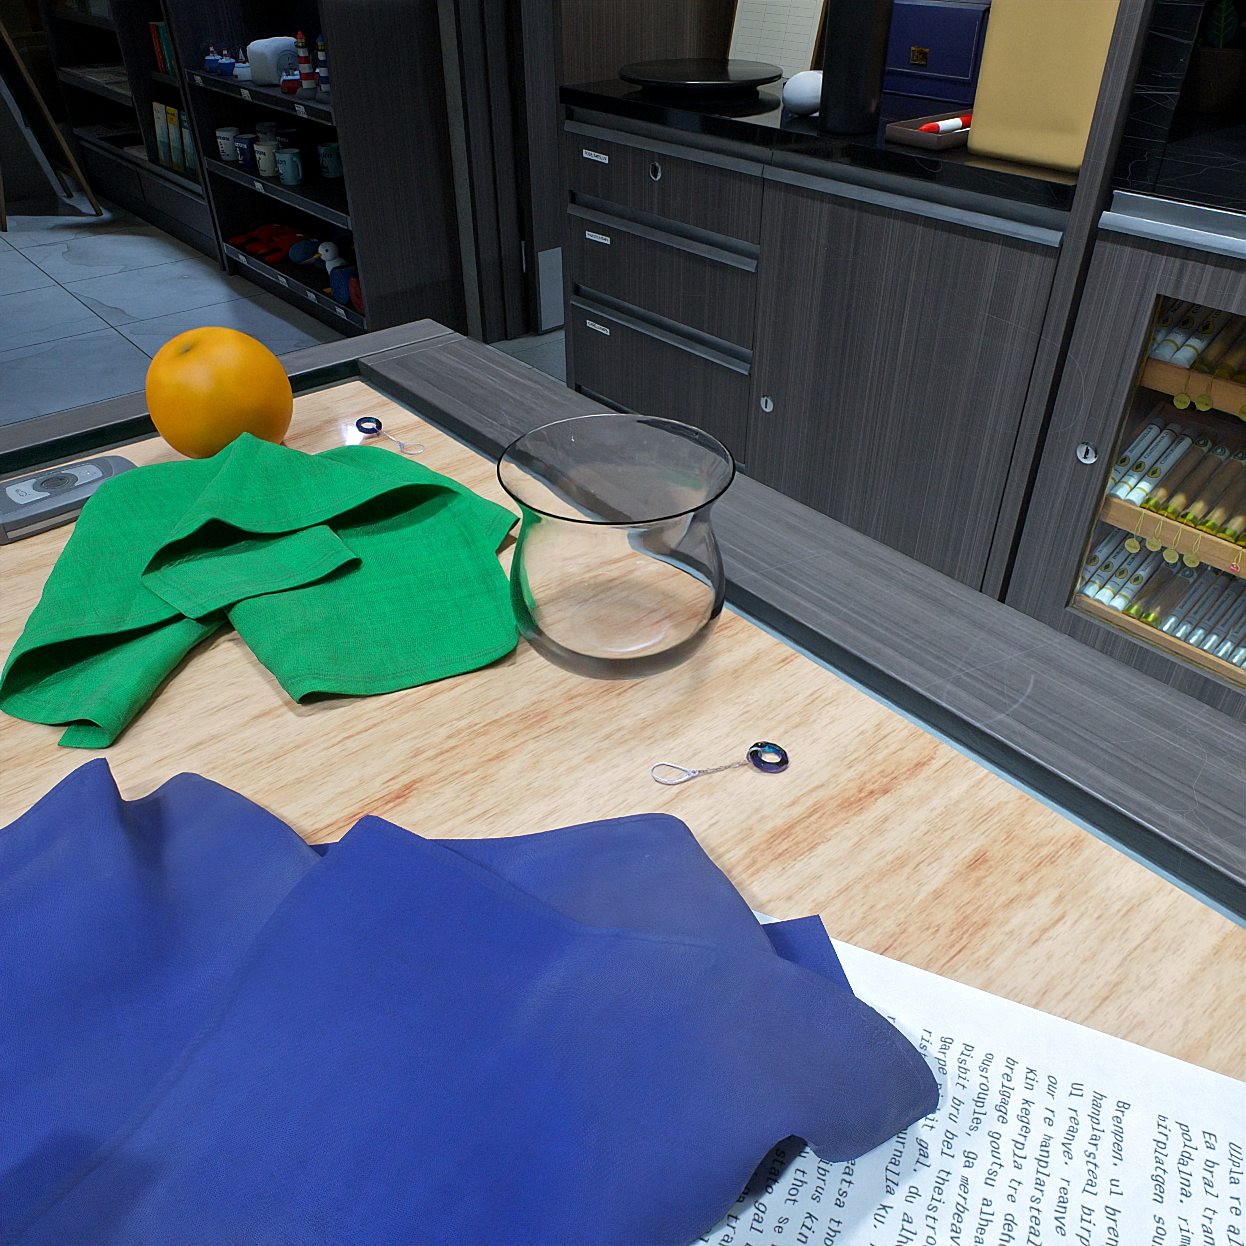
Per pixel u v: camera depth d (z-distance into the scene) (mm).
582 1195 220
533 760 356
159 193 4288
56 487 496
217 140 3662
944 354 1503
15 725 373
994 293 1405
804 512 496
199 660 404
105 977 272
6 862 310
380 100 2886
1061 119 1296
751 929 268
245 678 394
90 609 409
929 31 1718
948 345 1492
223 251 3918
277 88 3233
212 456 509
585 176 1972
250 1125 242
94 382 3115
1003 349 1426
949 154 1408
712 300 1832
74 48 4725
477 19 2845
